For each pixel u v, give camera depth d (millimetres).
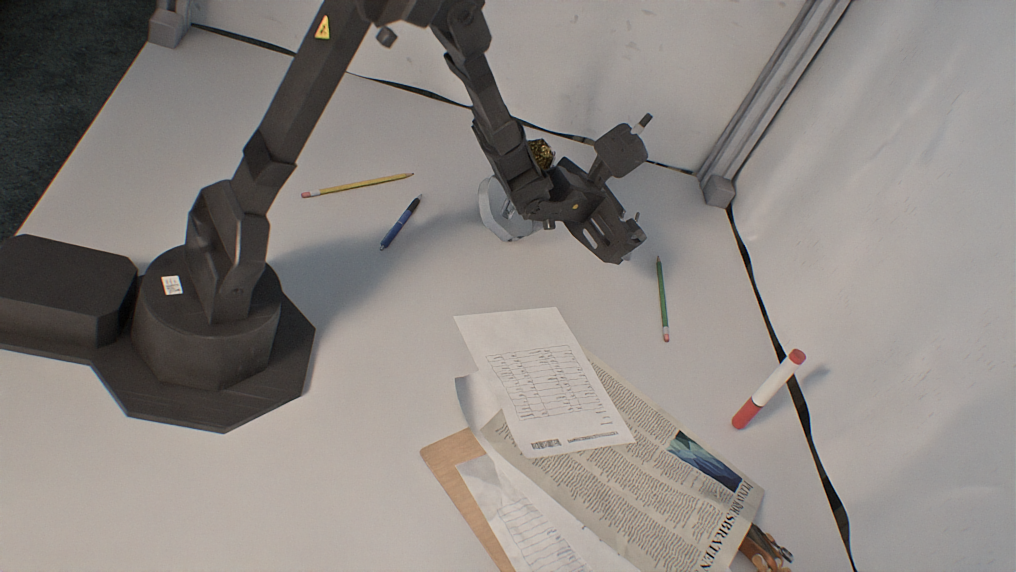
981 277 820
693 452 919
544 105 1310
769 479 934
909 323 907
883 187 996
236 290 695
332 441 773
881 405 912
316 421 783
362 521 724
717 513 831
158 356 729
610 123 1342
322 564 684
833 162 1108
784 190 1216
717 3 1193
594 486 835
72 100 2346
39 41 2487
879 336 954
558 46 1244
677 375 1010
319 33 614
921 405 862
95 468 678
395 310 925
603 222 935
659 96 1297
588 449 863
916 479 844
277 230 953
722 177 1349
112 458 689
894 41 1054
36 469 661
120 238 864
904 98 994
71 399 714
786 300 1135
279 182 668
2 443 667
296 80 633
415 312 933
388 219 1036
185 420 726
